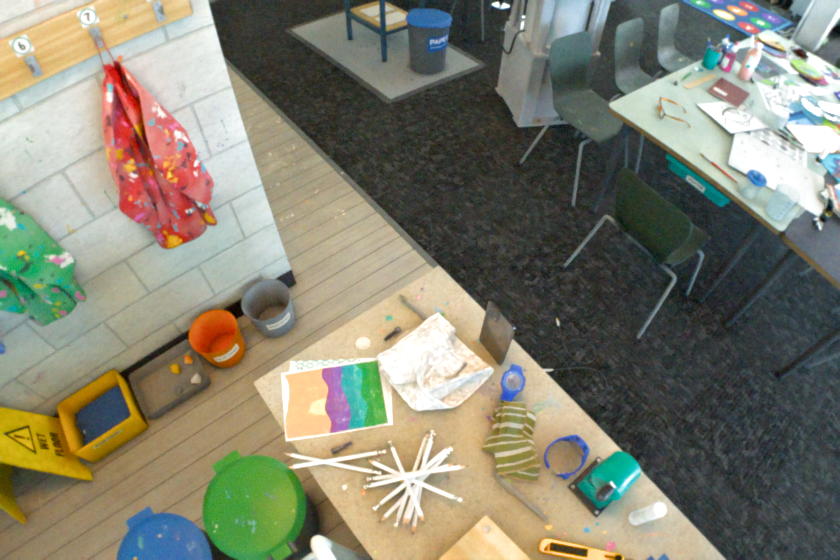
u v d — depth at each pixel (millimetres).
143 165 1132
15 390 1373
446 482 834
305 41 3336
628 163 2579
